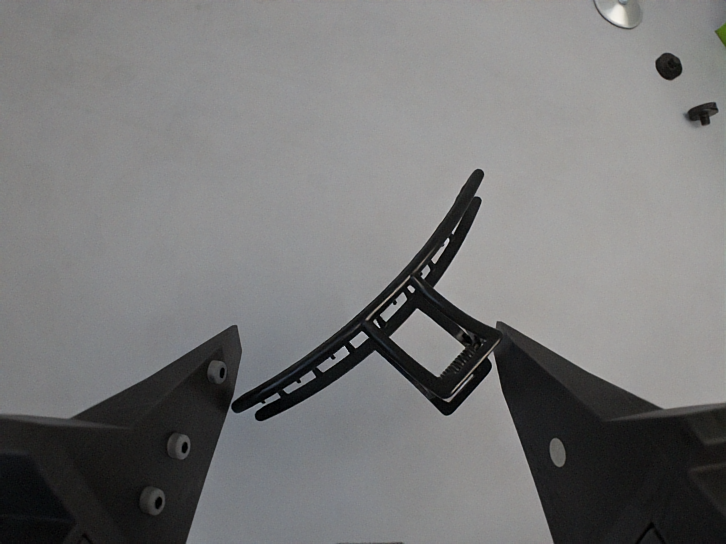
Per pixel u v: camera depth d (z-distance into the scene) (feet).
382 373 0.925
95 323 0.966
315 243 0.952
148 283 0.965
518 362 0.345
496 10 0.975
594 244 0.922
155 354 0.952
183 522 0.277
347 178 0.959
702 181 0.916
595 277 0.916
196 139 0.985
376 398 0.922
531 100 0.953
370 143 0.963
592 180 0.932
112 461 0.205
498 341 0.323
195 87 0.996
